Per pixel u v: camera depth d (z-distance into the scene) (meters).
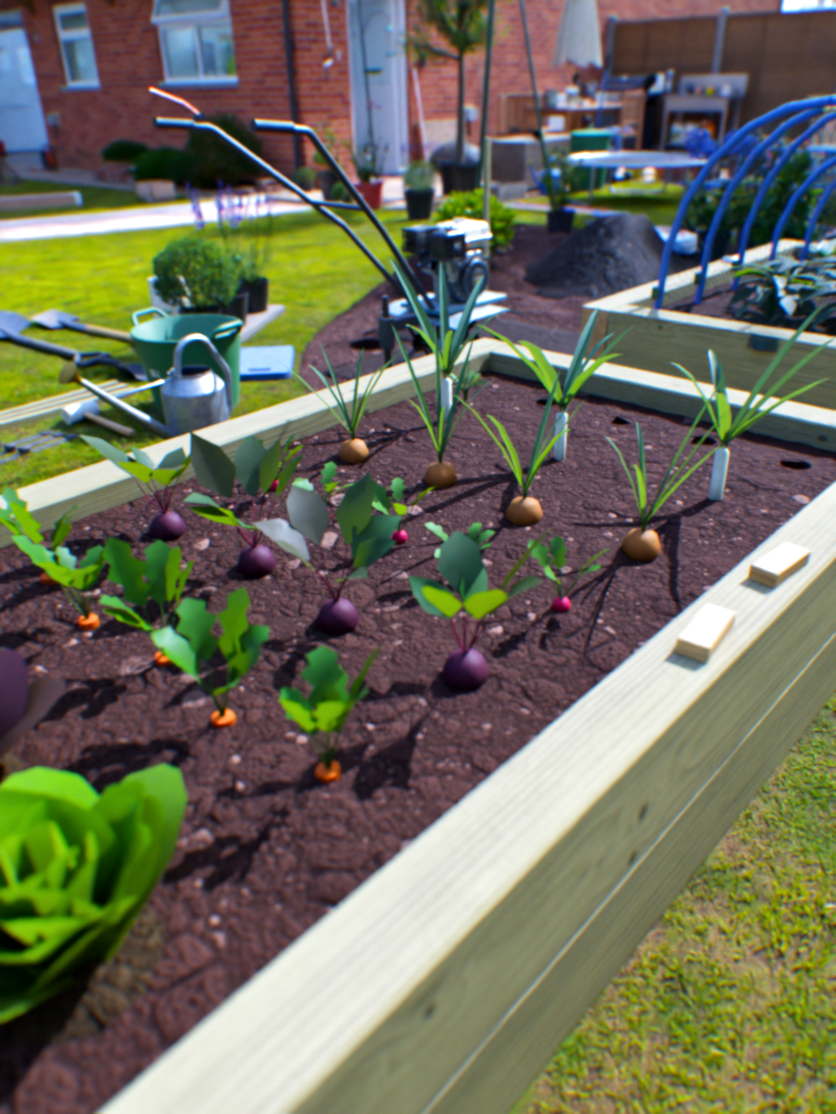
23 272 5.528
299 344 3.844
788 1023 1.052
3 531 1.445
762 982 1.099
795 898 1.210
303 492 1.215
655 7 13.670
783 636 1.194
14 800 0.765
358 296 4.710
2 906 0.674
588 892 0.925
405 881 0.765
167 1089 0.610
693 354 2.521
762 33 11.602
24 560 1.413
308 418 1.876
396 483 1.449
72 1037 0.696
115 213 8.217
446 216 4.642
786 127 2.541
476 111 11.296
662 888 1.145
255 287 4.201
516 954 0.826
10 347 3.907
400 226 7.024
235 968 0.749
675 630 1.105
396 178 10.711
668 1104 0.971
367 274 5.282
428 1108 0.788
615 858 0.957
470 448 1.811
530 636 1.191
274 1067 0.622
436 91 10.808
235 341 2.987
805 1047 1.018
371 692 1.086
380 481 1.670
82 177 11.677
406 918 0.731
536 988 0.900
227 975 0.743
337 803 0.919
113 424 2.910
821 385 2.305
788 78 11.606
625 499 1.575
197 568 1.380
